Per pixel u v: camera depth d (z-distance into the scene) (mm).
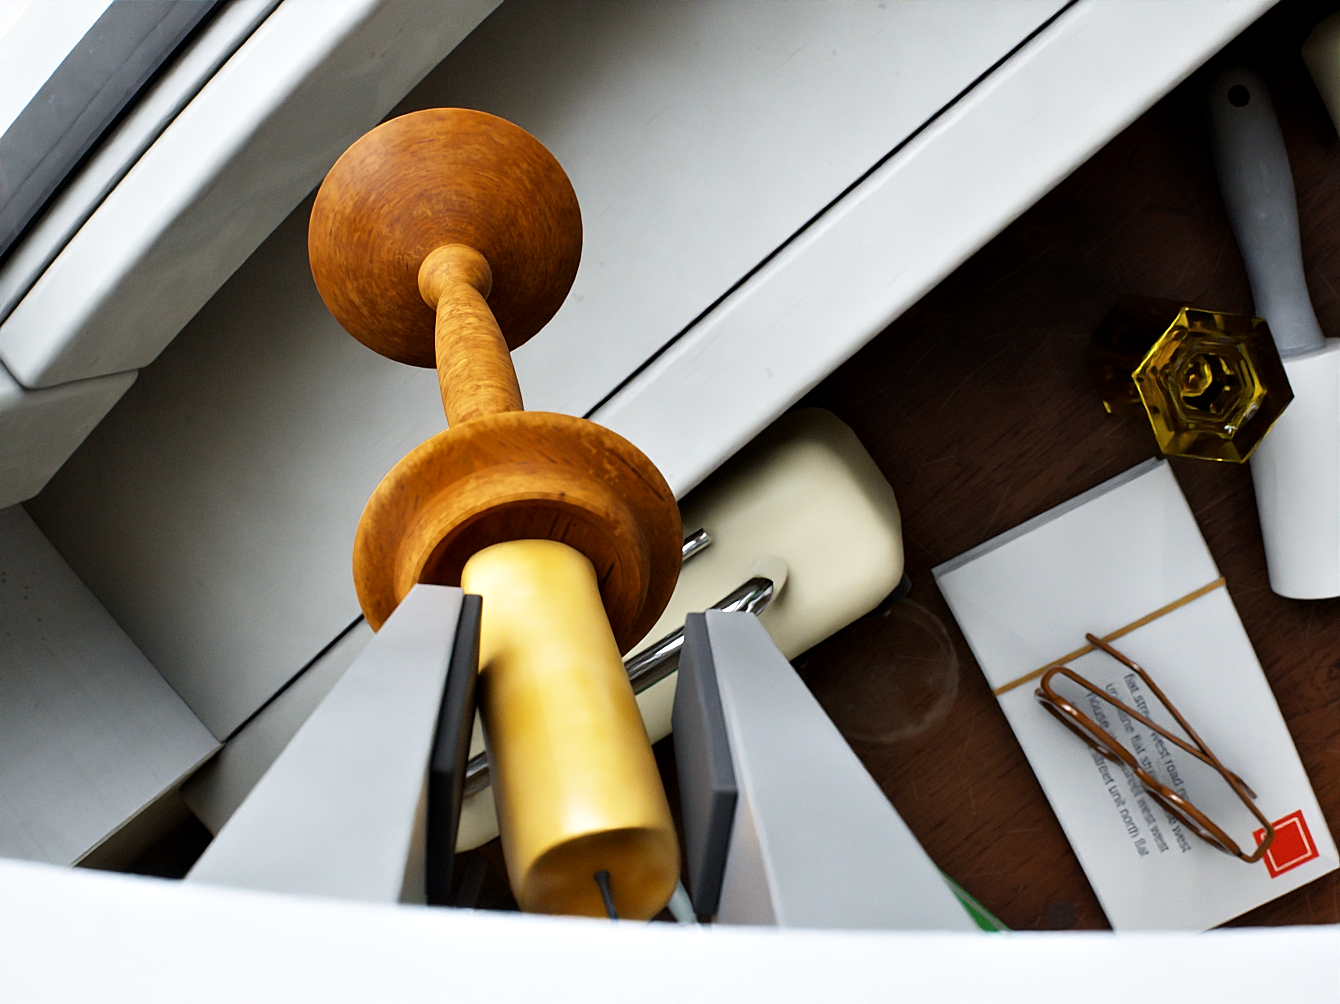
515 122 377
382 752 93
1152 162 501
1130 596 528
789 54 361
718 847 101
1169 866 551
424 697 102
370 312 262
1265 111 456
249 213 320
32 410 315
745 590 404
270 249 397
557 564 140
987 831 574
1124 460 529
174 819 876
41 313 297
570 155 377
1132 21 345
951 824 576
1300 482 473
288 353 404
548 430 144
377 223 250
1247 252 475
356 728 96
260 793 85
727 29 362
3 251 291
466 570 143
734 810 100
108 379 346
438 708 102
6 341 300
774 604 431
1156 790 510
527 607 131
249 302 402
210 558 424
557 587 136
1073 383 525
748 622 126
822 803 94
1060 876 574
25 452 336
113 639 428
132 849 690
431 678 106
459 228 251
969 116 358
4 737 355
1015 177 360
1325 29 414
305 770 89
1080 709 542
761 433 499
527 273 264
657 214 377
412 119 250
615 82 370
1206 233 503
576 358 390
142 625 434
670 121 371
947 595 539
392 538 145
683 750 120
